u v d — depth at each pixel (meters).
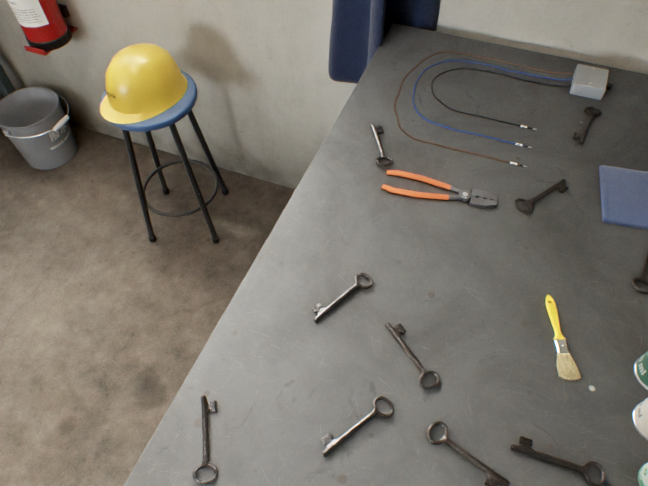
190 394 0.844
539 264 0.971
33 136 2.151
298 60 1.717
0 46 2.265
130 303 1.934
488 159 1.128
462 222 1.032
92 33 1.988
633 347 0.871
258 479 0.768
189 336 1.850
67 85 2.293
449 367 0.860
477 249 0.993
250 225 2.130
